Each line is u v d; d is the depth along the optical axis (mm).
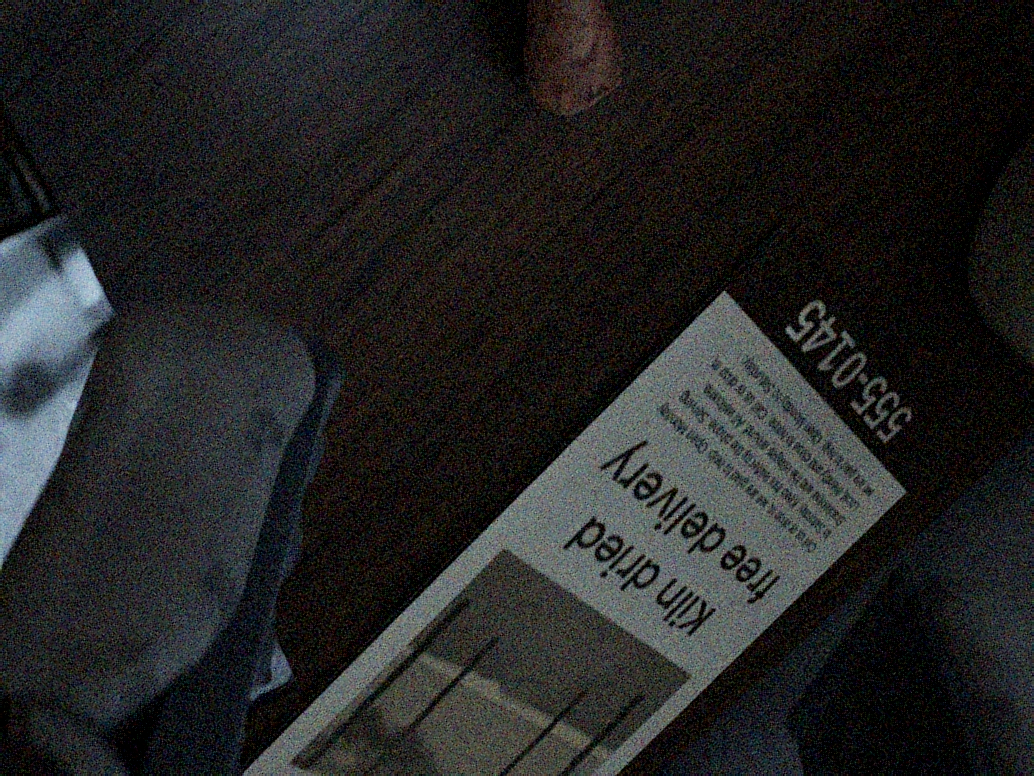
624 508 329
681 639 366
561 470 312
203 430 79
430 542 308
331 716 320
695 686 380
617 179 279
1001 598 100
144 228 239
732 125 285
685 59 272
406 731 335
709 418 326
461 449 298
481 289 278
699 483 337
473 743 350
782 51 281
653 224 290
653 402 314
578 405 307
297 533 80
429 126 254
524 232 276
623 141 275
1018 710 90
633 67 267
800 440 345
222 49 229
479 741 350
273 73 235
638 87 270
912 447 368
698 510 342
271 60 234
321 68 239
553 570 329
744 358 320
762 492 349
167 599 69
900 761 92
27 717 61
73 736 61
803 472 353
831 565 381
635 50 265
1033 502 407
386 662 319
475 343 285
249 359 85
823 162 302
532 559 324
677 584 353
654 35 266
